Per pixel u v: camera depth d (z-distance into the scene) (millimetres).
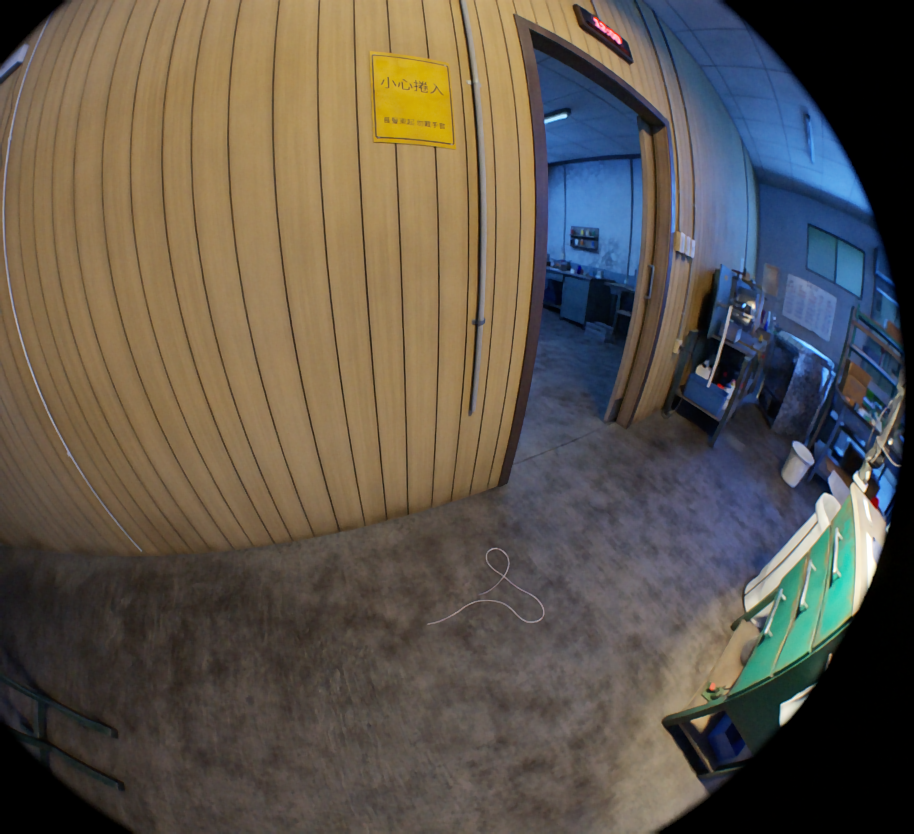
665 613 594
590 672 526
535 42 470
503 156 672
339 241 686
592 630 665
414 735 457
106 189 387
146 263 536
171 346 658
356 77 464
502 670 625
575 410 1920
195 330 666
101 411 641
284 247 651
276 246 643
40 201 274
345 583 973
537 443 1643
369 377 894
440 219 729
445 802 223
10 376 417
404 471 1125
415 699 572
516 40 435
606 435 1633
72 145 249
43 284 397
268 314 717
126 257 504
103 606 636
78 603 578
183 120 387
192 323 655
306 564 1043
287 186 578
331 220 654
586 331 3465
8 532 547
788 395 998
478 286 859
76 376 561
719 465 1151
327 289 736
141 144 371
